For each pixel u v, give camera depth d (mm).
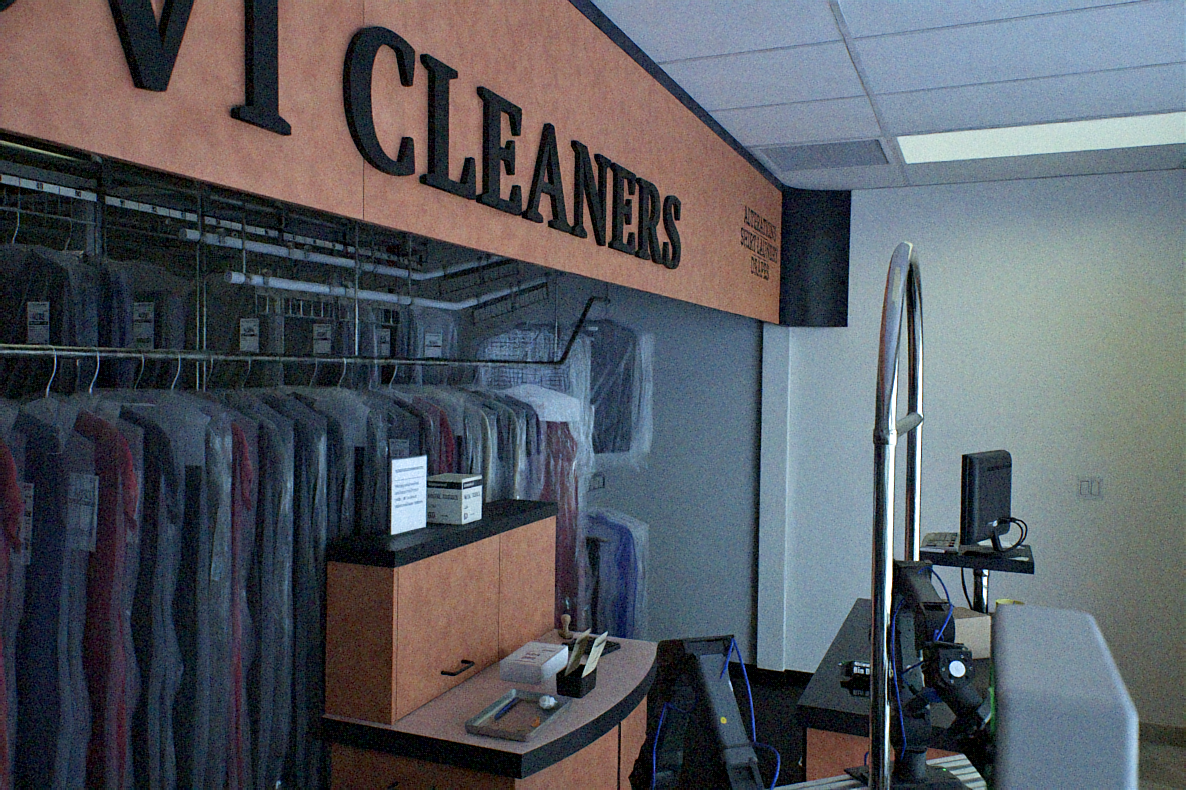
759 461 5437
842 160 4493
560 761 2211
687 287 3517
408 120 1811
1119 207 4727
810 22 2741
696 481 5584
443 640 2415
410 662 2278
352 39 1646
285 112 1499
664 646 1572
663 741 1637
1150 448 4696
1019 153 4313
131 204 2941
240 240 2920
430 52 1877
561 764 2215
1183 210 4627
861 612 3483
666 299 5633
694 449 5585
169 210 3075
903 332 5122
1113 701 533
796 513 5362
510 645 2761
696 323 5565
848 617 3408
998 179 4903
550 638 2936
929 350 5074
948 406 5043
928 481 5089
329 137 1598
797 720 2510
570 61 2495
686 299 3509
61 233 3659
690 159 3509
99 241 3295
